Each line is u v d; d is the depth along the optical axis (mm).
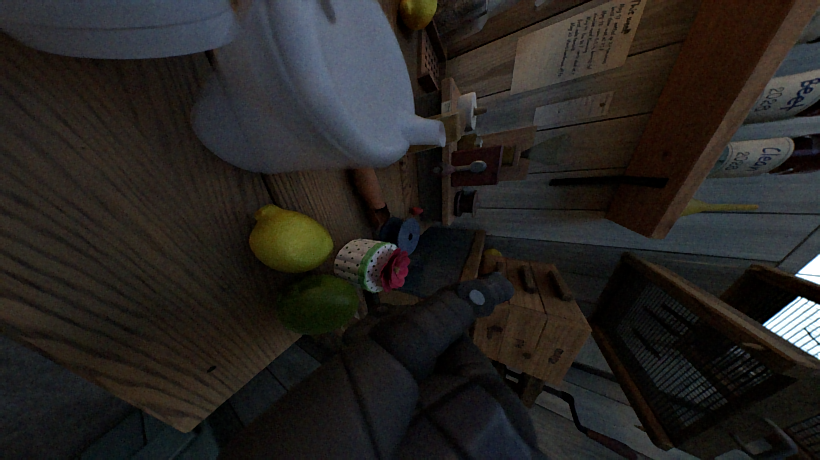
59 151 68
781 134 296
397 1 241
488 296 68
